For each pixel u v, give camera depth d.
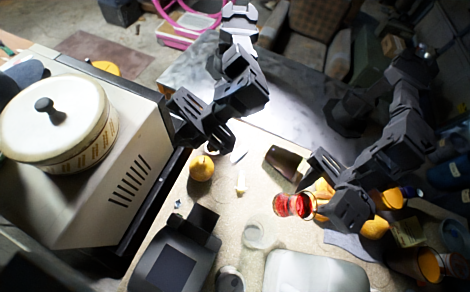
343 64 1.390
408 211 0.573
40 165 0.272
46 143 0.269
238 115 0.332
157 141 0.498
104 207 0.371
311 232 0.517
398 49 1.263
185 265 0.346
